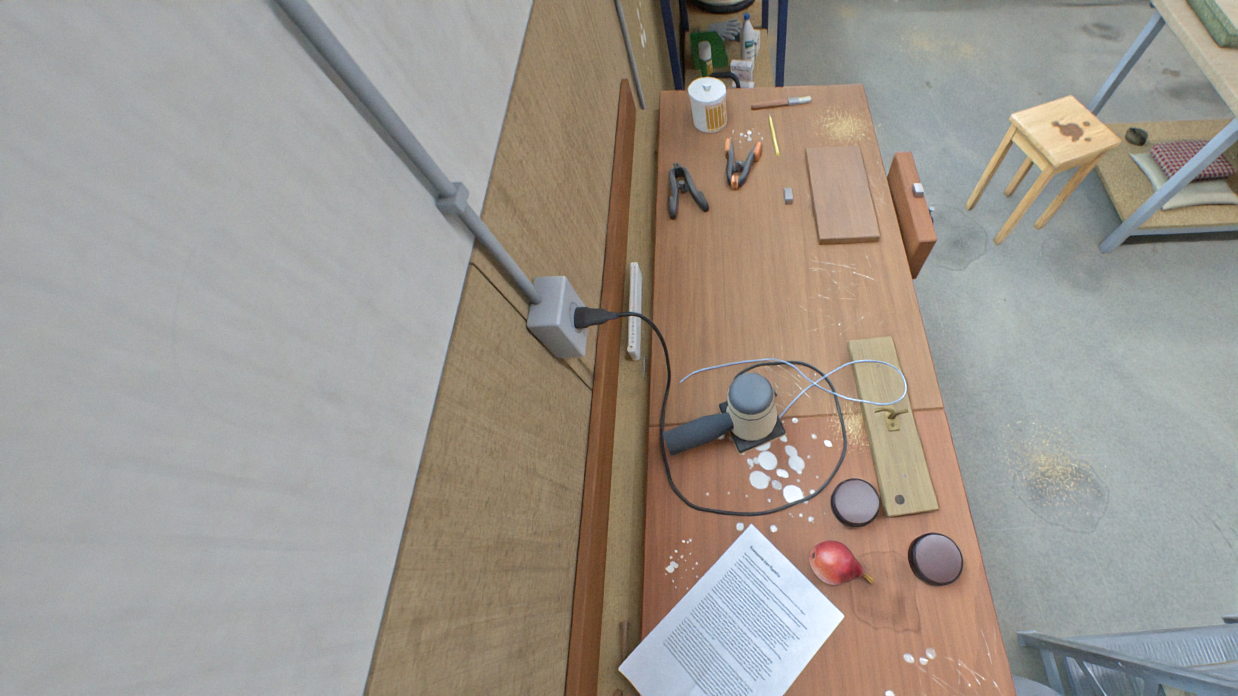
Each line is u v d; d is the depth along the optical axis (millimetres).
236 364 215
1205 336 1825
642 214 952
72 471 161
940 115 2362
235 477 212
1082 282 1930
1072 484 1575
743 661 581
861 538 646
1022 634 1364
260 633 219
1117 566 1467
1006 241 2019
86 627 162
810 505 664
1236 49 1502
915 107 2387
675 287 821
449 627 352
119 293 176
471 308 405
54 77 163
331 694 253
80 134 168
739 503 664
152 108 190
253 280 225
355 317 283
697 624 599
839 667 581
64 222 163
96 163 172
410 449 322
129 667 173
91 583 164
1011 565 1466
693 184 896
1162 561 1475
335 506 262
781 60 1765
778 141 980
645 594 614
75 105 167
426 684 324
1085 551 1485
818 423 716
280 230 240
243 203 223
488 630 402
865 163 955
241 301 219
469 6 431
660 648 587
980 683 575
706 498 667
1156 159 1933
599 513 656
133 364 179
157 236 189
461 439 380
